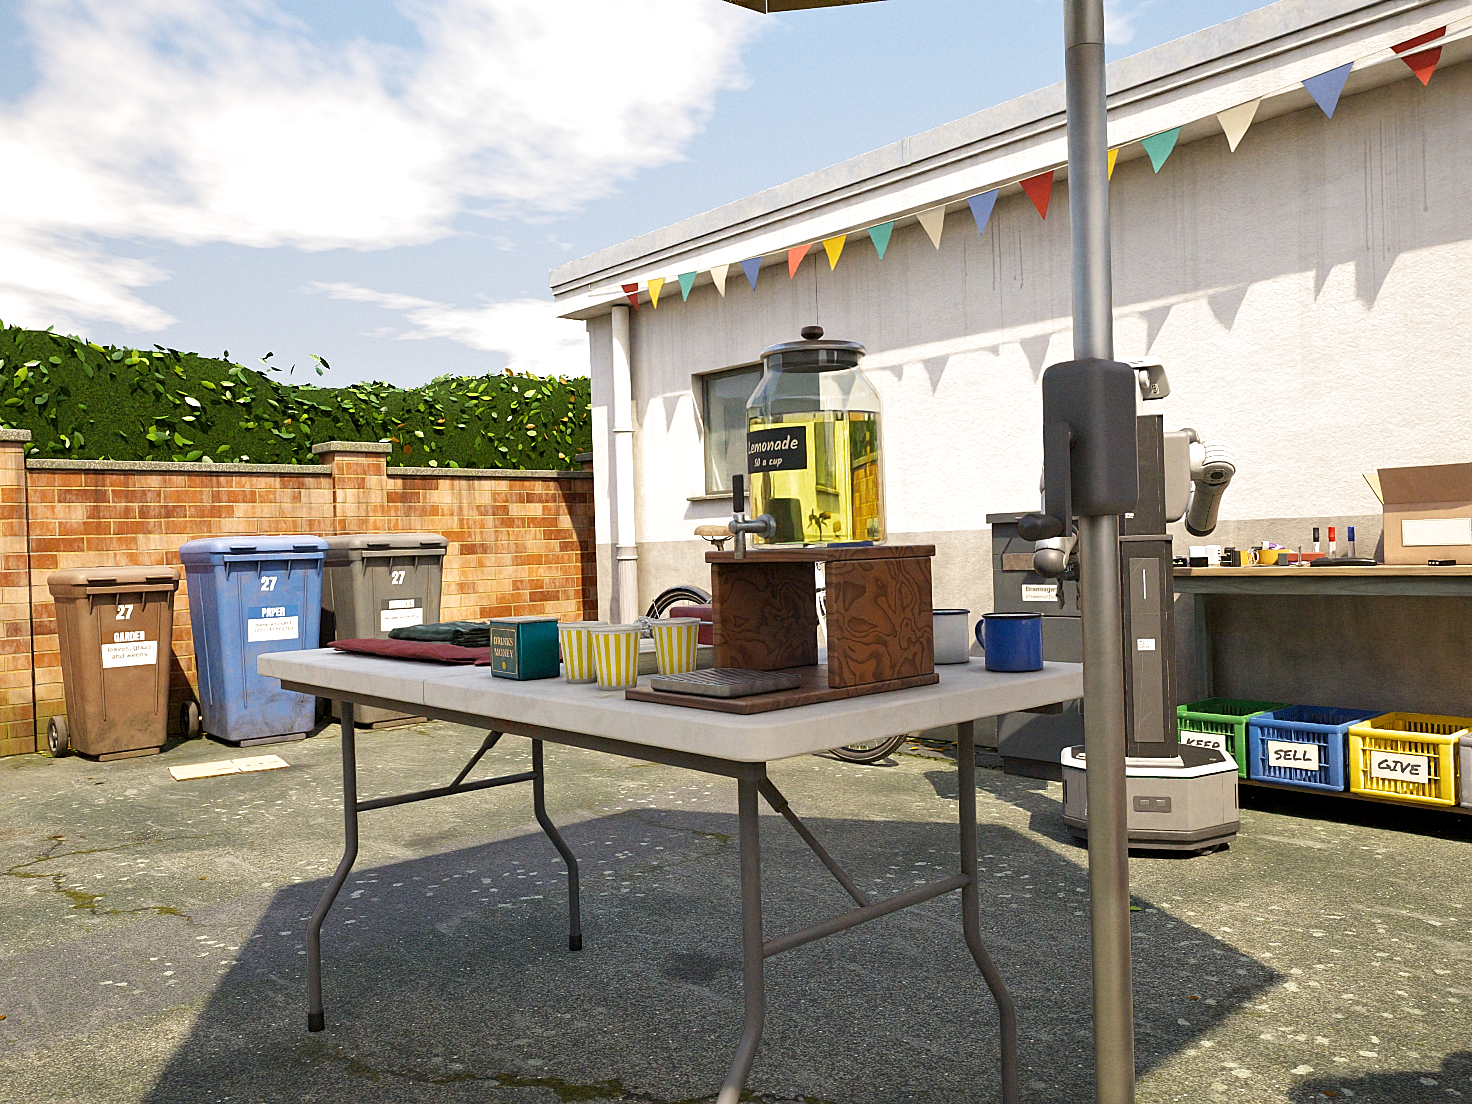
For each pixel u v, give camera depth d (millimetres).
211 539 5693
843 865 3289
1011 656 1615
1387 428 3816
